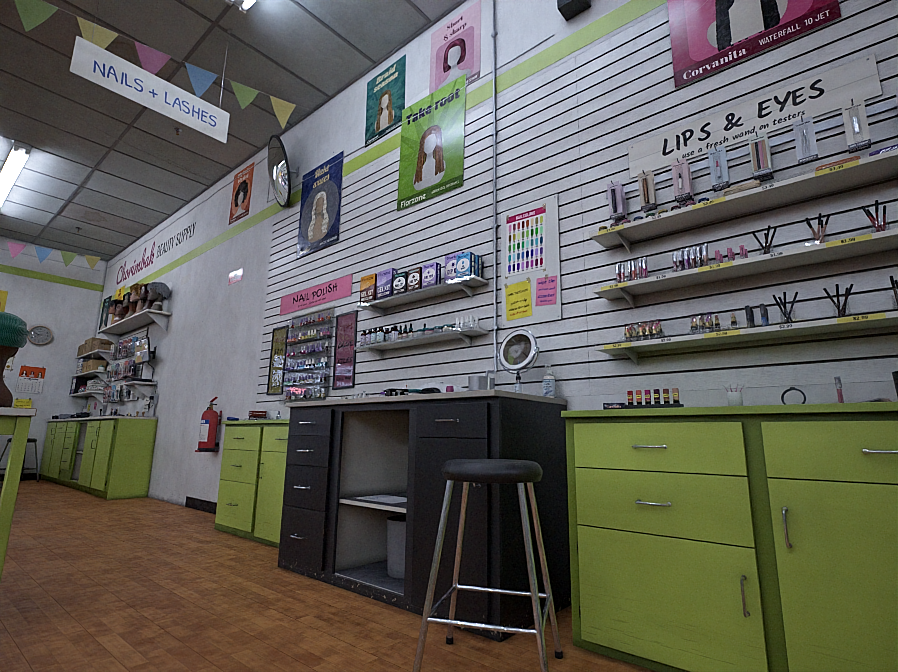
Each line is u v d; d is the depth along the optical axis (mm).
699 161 2097
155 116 4529
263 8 3373
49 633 1742
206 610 1992
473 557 1826
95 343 7203
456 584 1710
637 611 1567
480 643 1710
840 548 1271
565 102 2611
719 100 2083
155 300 5957
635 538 1607
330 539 2418
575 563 1746
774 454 1397
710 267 1832
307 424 2675
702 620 1446
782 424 1396
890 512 1221
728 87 2068
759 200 1836
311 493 2549
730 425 1481
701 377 1952
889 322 1545
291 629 1809
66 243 7630
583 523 1730
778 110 1922
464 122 3093
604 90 2465
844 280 1703
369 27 3519
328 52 3747
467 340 2727
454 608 1708
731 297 1928
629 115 2350
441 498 1973
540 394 2419
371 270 3485
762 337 1793
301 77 4020
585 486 1747
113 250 7884
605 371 2219
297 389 3884
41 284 7662
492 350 2659
